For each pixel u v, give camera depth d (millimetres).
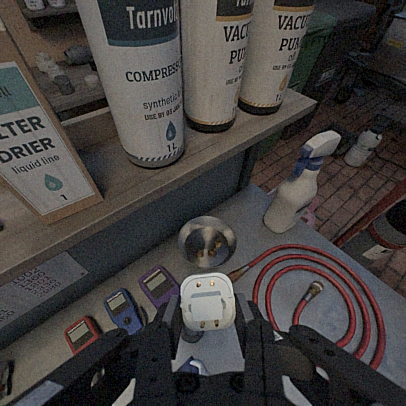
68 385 72
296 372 95
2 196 256
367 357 432
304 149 378
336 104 2813
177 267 527
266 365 72
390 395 65
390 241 866
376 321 472
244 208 642
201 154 315
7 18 1017
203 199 596
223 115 320
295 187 469
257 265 538
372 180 1993
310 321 467
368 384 69
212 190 597
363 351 427
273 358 75
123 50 179
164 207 497
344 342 435
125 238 475
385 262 1508
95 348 91
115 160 300
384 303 495
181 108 255
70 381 74
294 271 532
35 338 429
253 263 525
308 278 523
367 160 2161
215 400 66
